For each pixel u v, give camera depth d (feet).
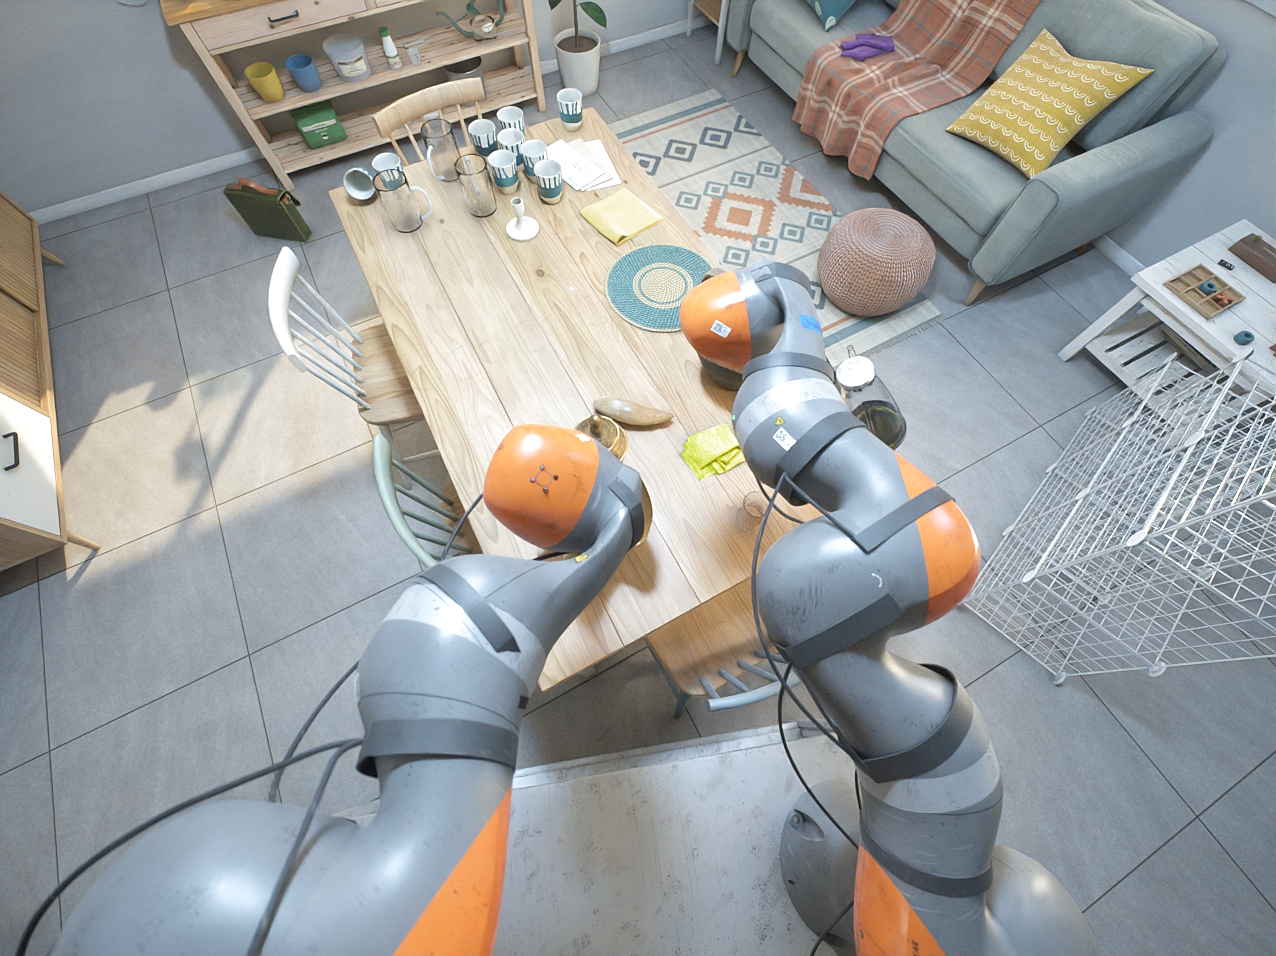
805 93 8.650
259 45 8.044
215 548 6.277
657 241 5.028
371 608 5.994
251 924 0.877
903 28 8.241
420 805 1.087
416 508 6.503
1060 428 7.028
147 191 8.813
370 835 1.069
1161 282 6.155
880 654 1.684
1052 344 7.609
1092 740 5.474
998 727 5.520
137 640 5.835
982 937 1.612
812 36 8.362
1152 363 6.860
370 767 1.326
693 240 5.036
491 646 1.291
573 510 1.699
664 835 2.966
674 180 9.000
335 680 5.675
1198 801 5.252
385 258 4.917
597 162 5.451
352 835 1.075
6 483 5.353
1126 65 6.321
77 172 8.231
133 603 6.003
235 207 7.959
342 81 8.184
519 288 4.774
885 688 1.659
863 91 7.877
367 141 8.903
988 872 1.638
